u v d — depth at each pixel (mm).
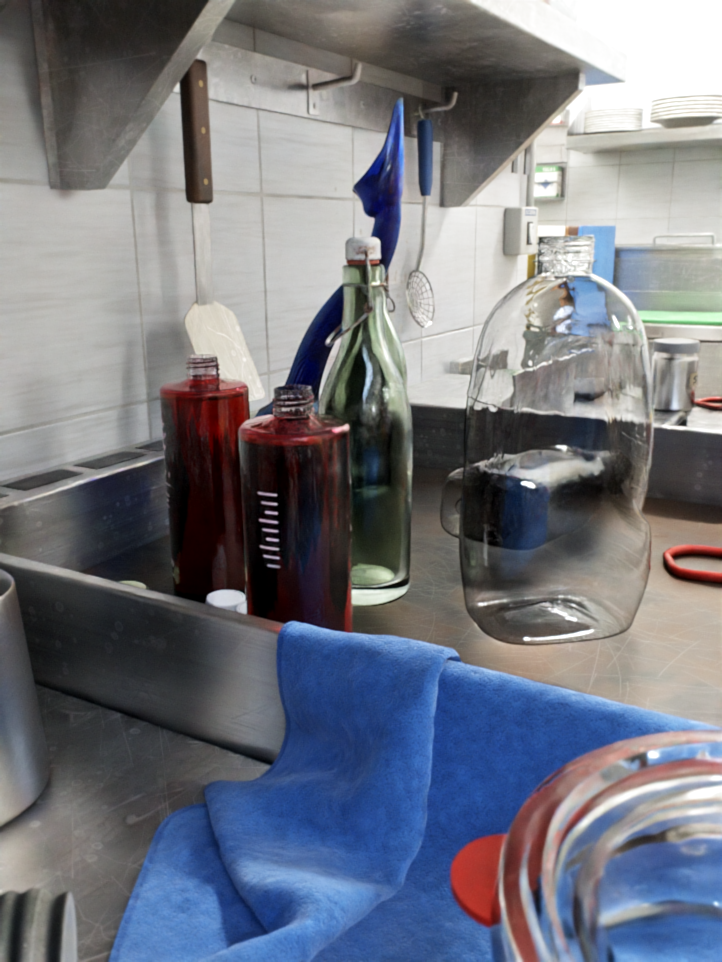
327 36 994
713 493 894
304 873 357
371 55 1101
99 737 493
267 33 975
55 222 763
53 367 779
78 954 346
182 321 913
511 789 379
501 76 1261
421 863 381
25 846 407
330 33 979
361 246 606
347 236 1166
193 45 674
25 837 413
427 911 361
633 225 3484
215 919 358
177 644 487
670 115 3076
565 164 3556
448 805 386
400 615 645
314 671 431
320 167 1093
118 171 816
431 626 626
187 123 822
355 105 1136
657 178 3402
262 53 972
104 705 531
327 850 388
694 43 3238
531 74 1249
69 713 518
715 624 626
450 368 1464
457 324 1498
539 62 1162
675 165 3360
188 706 494
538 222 3670
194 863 390
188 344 926
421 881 375
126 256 837
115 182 815
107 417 841
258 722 469
